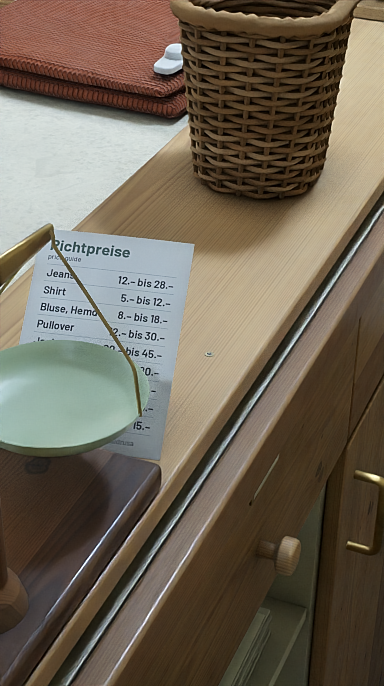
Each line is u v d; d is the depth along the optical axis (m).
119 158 1.281
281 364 0.970
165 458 0.809
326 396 1.107
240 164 1.107
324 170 1.184
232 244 1.057
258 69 1.053
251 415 0.908
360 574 1.495
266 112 1.074
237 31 1.031
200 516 0.813
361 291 1.078
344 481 1.274
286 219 1.097
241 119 1.081
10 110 1.383
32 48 1.424
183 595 0.784
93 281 0.848
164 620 0.758
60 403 0.768
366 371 1.253
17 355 0.788
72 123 1.355
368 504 1.438
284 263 1.030
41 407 0.764
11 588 0.659
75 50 1.423
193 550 0.787
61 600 0.675
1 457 0.778
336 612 1.398
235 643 0.995
